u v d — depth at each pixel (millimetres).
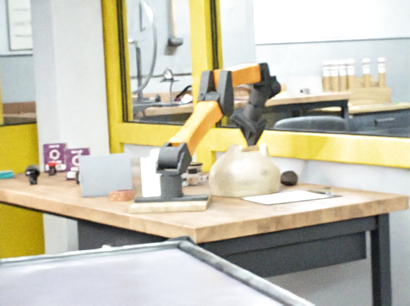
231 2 7448
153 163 3169
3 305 728
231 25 7458
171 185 2955
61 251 4553
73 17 4465
